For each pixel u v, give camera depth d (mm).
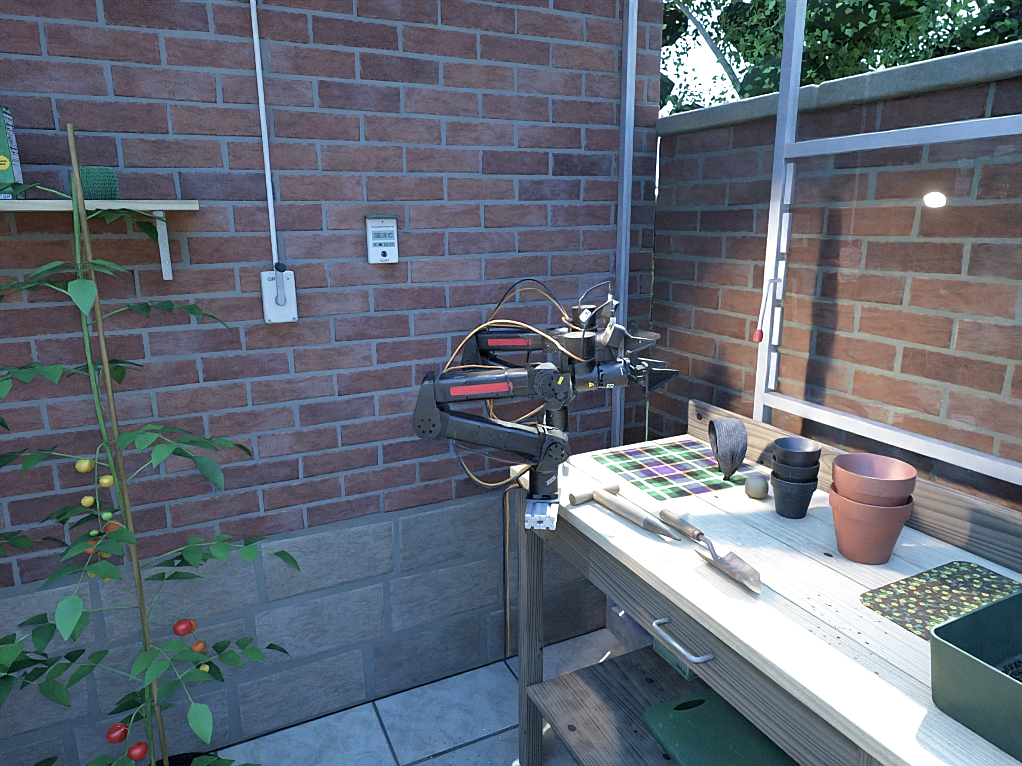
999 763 746
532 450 1344
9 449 1548
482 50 1830
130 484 1674
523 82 1900
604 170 2072
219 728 1909
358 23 1682
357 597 2011
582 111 1997
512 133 1919
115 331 1594
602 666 1827
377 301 1848
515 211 1971
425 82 1783
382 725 2005
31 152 1452
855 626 996
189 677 1249
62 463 1601
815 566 1167
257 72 1590
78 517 1642
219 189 1624
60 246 1511
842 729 825
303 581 1924
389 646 2093
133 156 1534
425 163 1826
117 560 1698
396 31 1725
